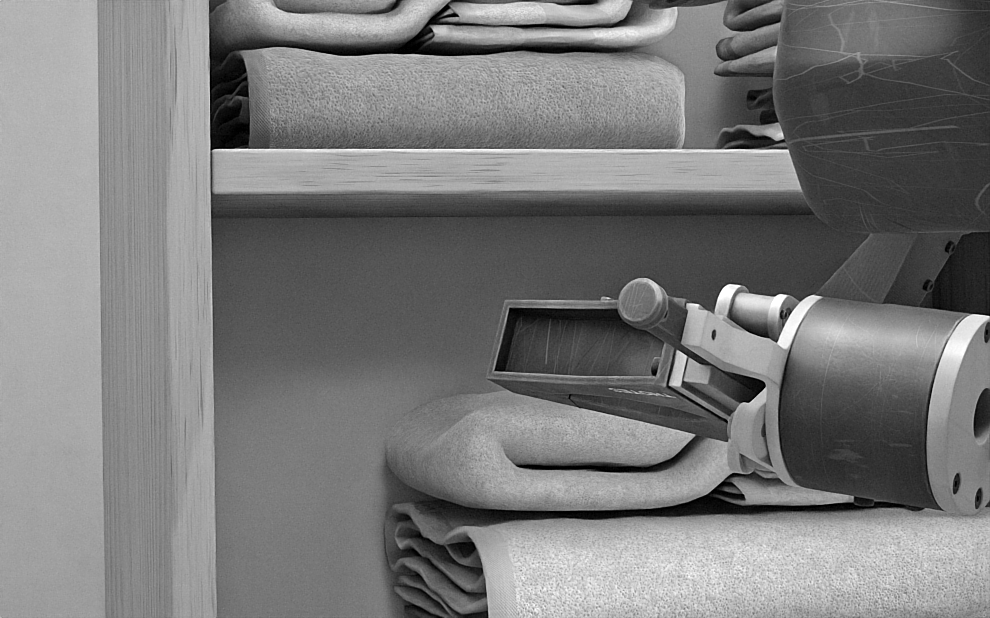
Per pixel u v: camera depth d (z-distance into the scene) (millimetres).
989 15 354
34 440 1415
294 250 1415
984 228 369
